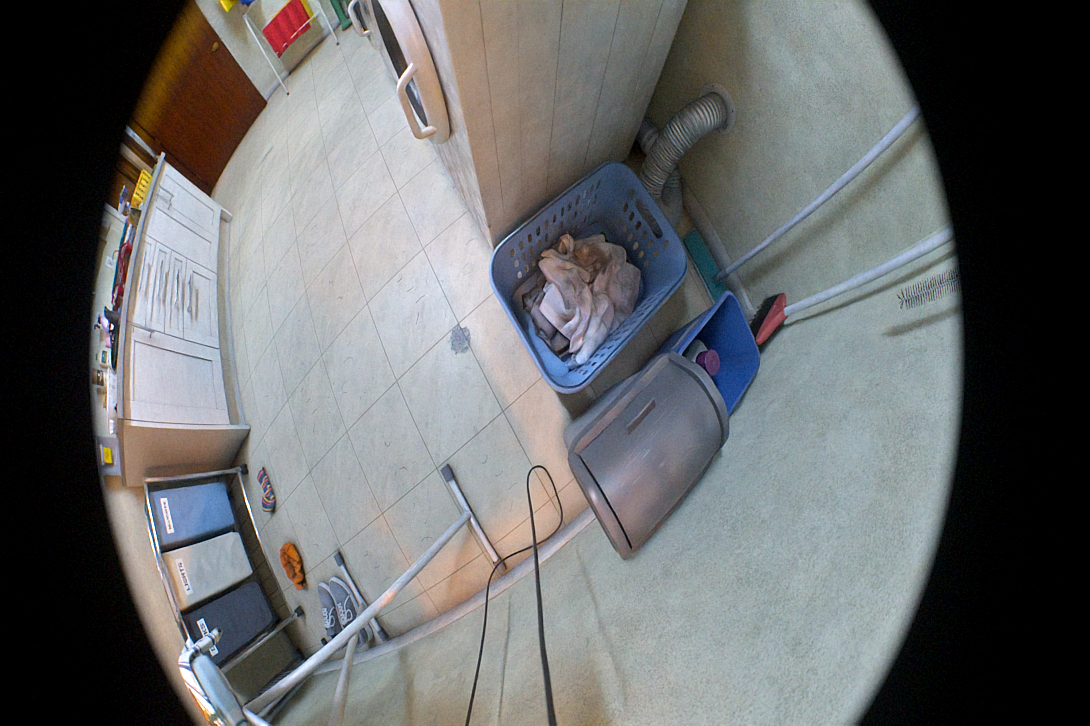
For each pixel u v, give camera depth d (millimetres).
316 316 960
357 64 1164
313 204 1028
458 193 1012
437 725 334
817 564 152
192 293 612
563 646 421
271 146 1115
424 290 966
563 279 847
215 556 440
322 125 1099
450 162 813
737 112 541
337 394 923
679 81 674
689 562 382
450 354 940
